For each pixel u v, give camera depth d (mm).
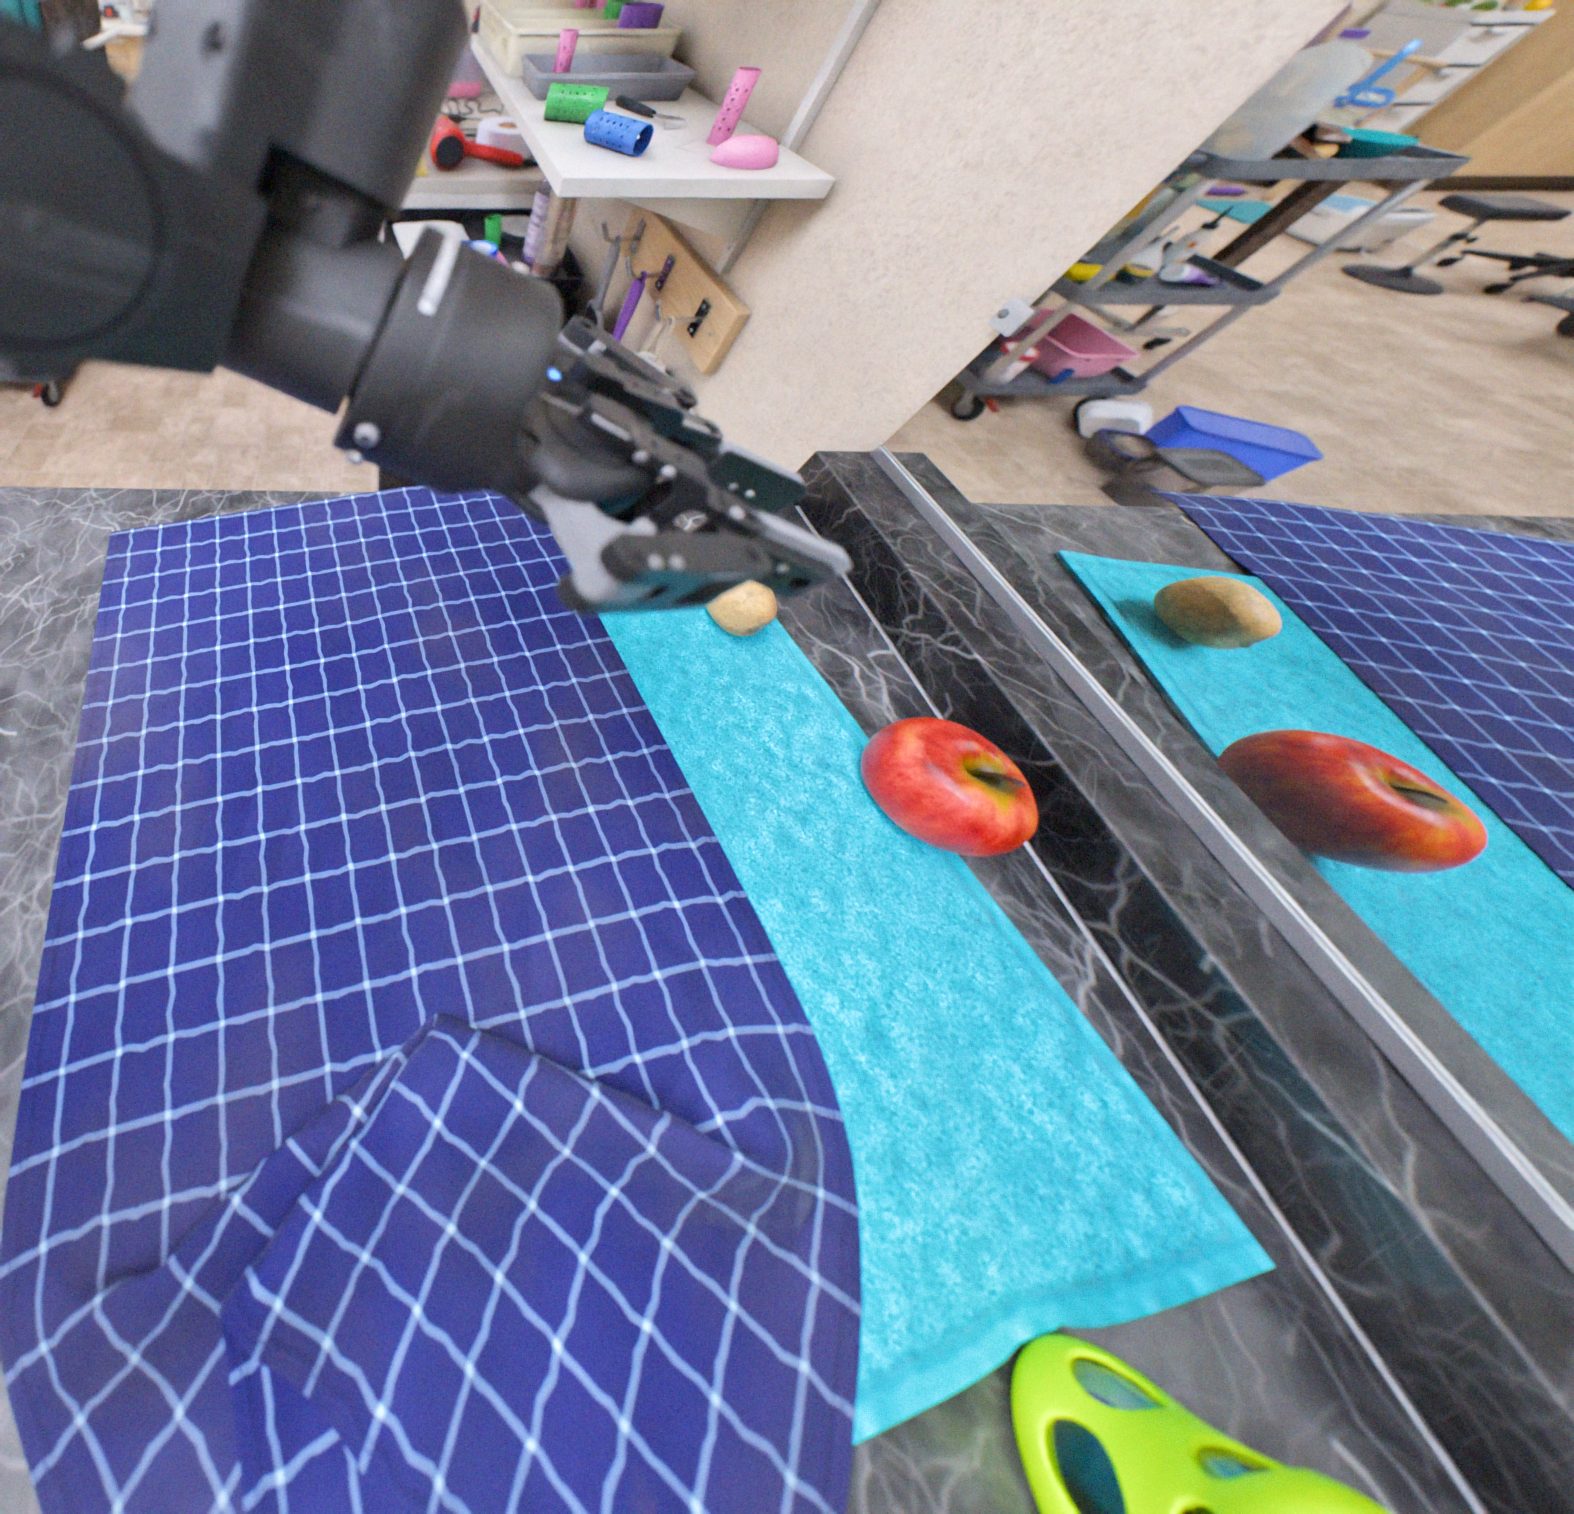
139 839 308
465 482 154
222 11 101
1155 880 259
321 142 123
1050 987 263
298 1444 187
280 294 137
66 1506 180
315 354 143
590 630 390
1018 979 265
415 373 134
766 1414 189
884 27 458
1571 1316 179
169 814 316
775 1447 185
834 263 504
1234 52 270
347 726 350
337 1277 203
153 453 1849
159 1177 227
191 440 1893
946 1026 254
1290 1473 148
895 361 444
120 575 428
